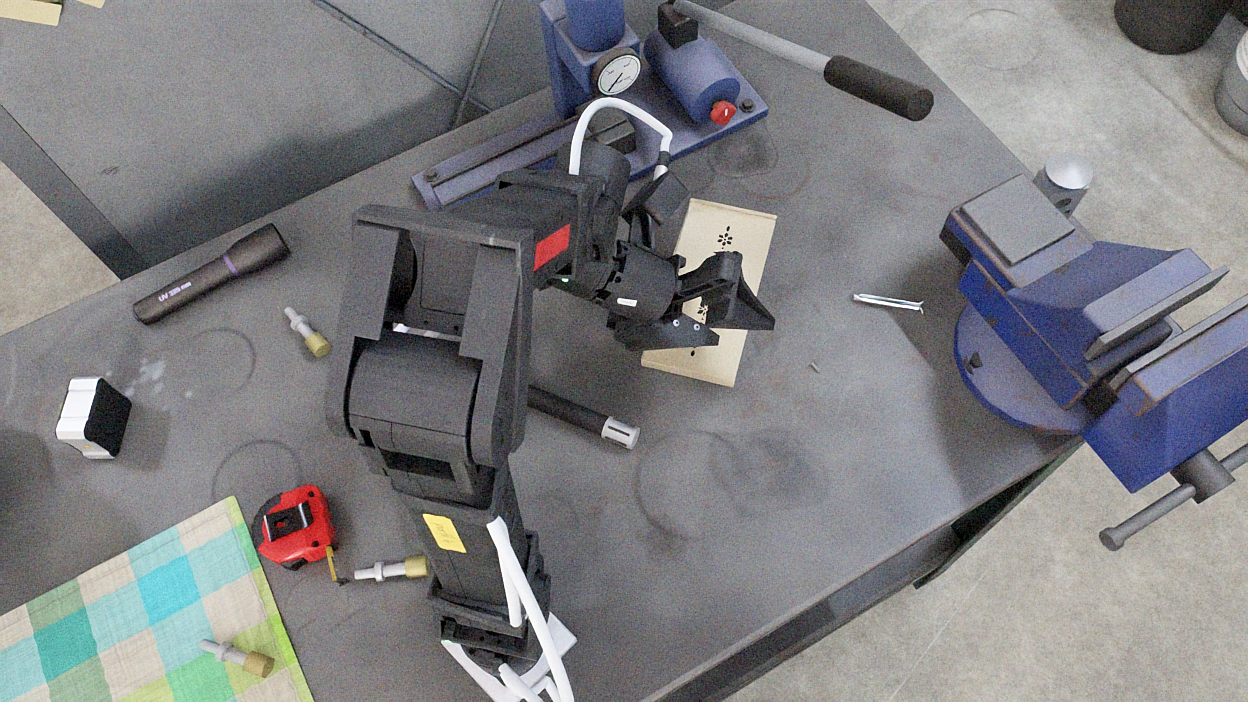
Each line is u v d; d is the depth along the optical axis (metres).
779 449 0.853
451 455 0.457
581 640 0.785
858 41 1.066
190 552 0.831
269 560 0.826
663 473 0.847
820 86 1.039
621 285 0.754
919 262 0.934
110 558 0.833
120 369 0.917
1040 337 0.803
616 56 0.847
